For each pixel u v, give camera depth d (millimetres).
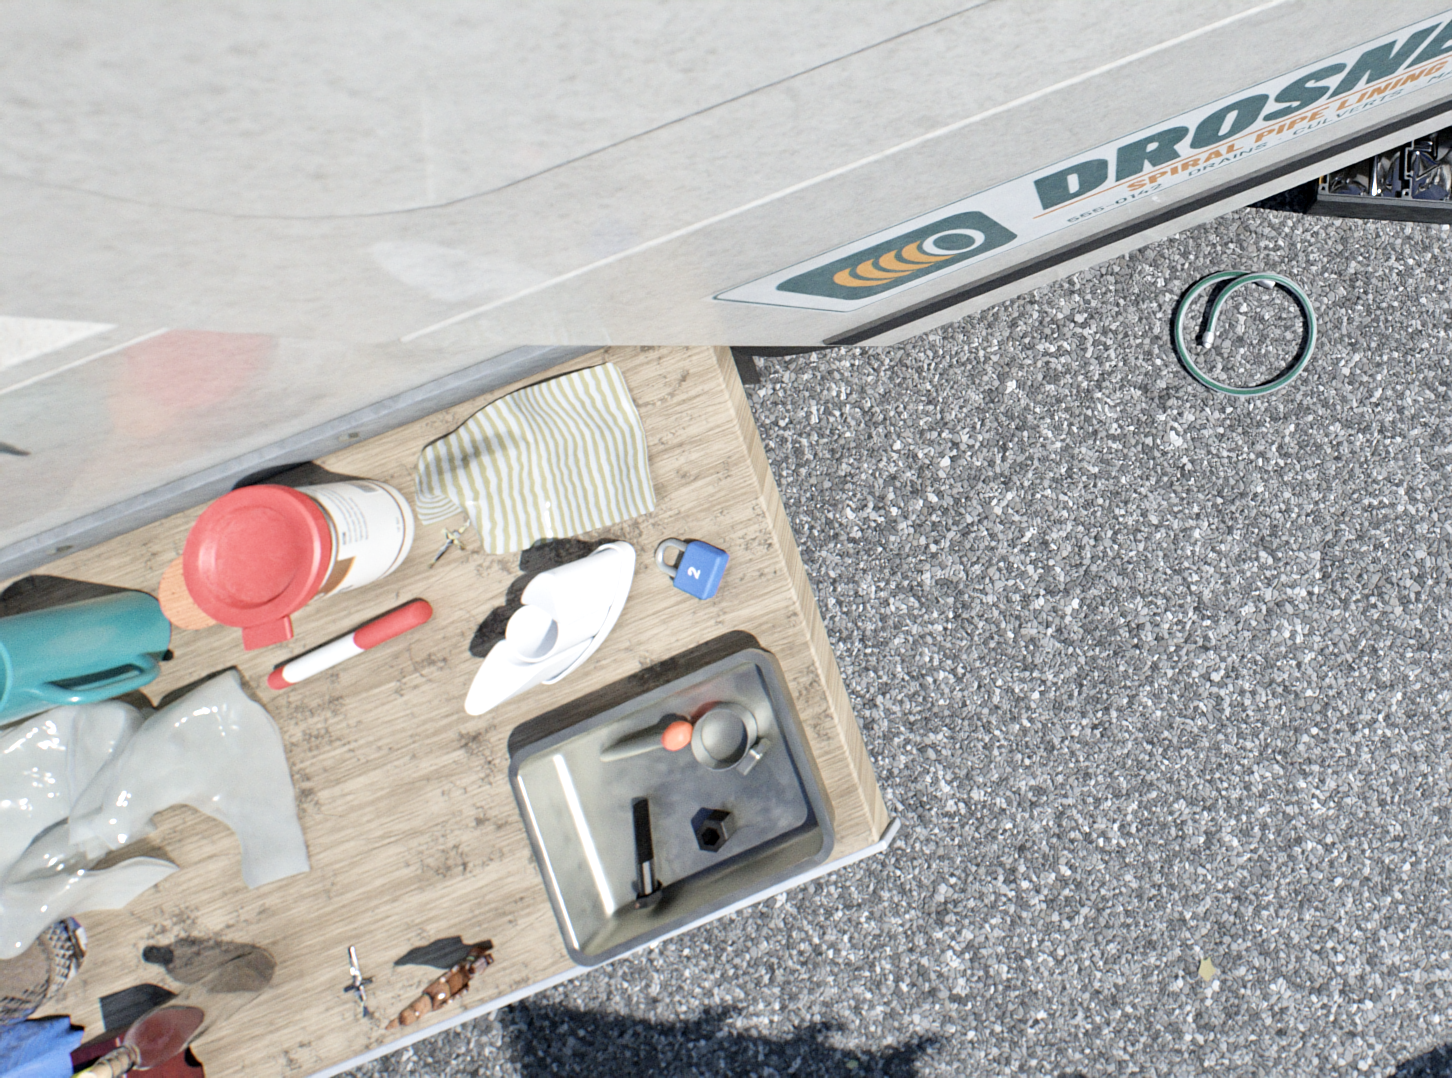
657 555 673
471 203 316
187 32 197
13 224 239
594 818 658
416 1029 647
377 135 255
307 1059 646
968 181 510
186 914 656
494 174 298
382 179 276
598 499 680
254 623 593
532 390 673
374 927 654
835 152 390
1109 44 391
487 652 673
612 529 681
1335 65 575
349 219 297
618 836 656
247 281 309
